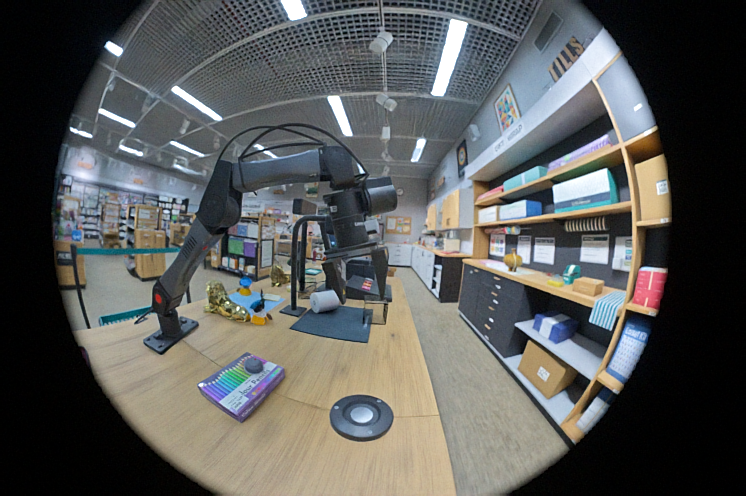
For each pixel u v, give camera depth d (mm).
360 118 3652
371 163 6220
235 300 581
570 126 712
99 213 1946
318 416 184
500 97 1845
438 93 2511
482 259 2446
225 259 3636
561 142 940
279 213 7931
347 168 339
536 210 1325
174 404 80
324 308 603
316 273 1176
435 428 152
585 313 568
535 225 1429
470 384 984
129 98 1090
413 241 7331
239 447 75
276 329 454
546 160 1202
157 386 86
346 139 4614
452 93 2447
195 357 223
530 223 1518
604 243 516
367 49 1793
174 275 247
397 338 470
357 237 341
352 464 94
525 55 1012
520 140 1209
